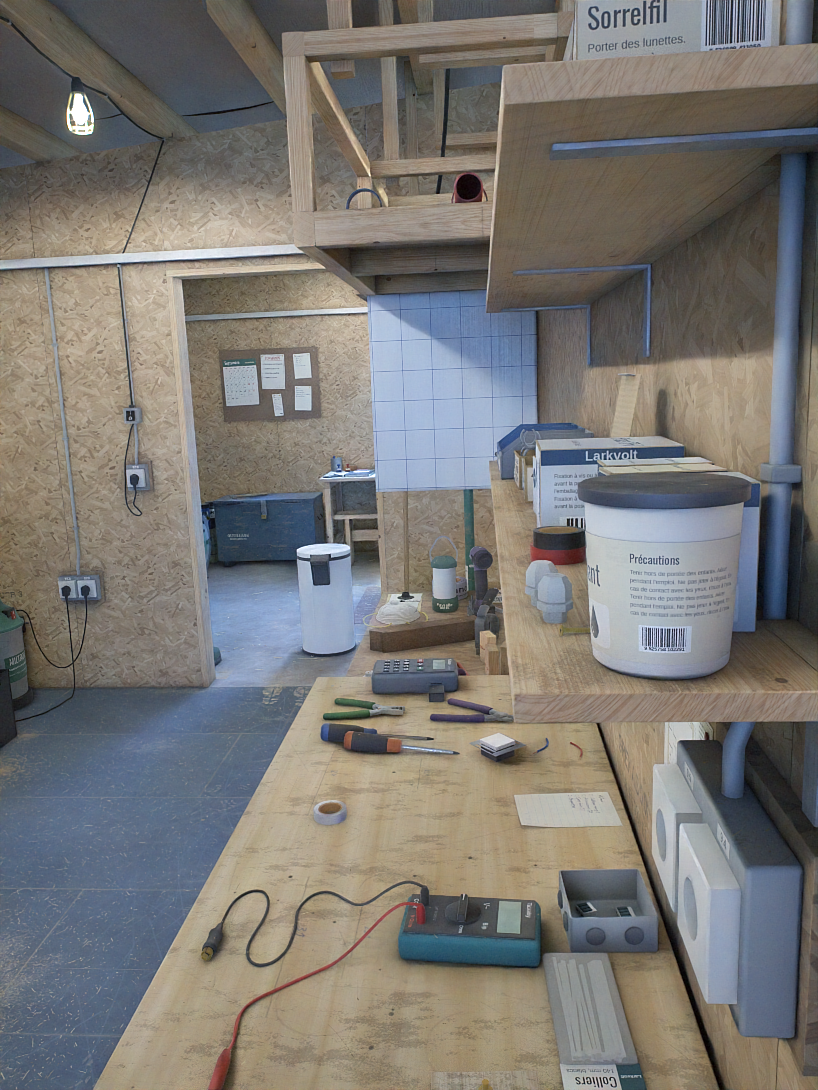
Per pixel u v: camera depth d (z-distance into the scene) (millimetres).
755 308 670
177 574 4356
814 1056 552
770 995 560
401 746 1540
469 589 3359
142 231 4046
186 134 4120
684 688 474
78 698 4368
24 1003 2189
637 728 1245
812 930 535
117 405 4214
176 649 4434
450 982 950
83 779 3448
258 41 3119
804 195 554
